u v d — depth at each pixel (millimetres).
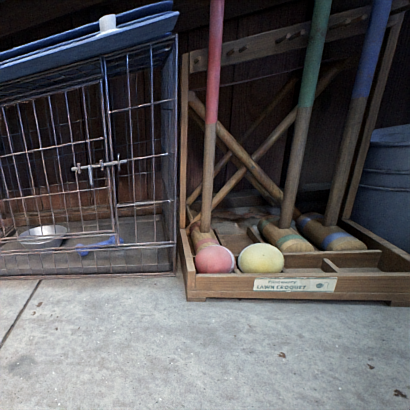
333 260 578
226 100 999
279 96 837
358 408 365
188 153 1104
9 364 550
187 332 539
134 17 473
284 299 570
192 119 1052
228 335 514
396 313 488
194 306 602
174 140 587
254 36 565
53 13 930
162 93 860
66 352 551
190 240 820
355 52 857
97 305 670
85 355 535
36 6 935
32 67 552
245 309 565
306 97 551
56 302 713
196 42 955
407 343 434
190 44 962
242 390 415
